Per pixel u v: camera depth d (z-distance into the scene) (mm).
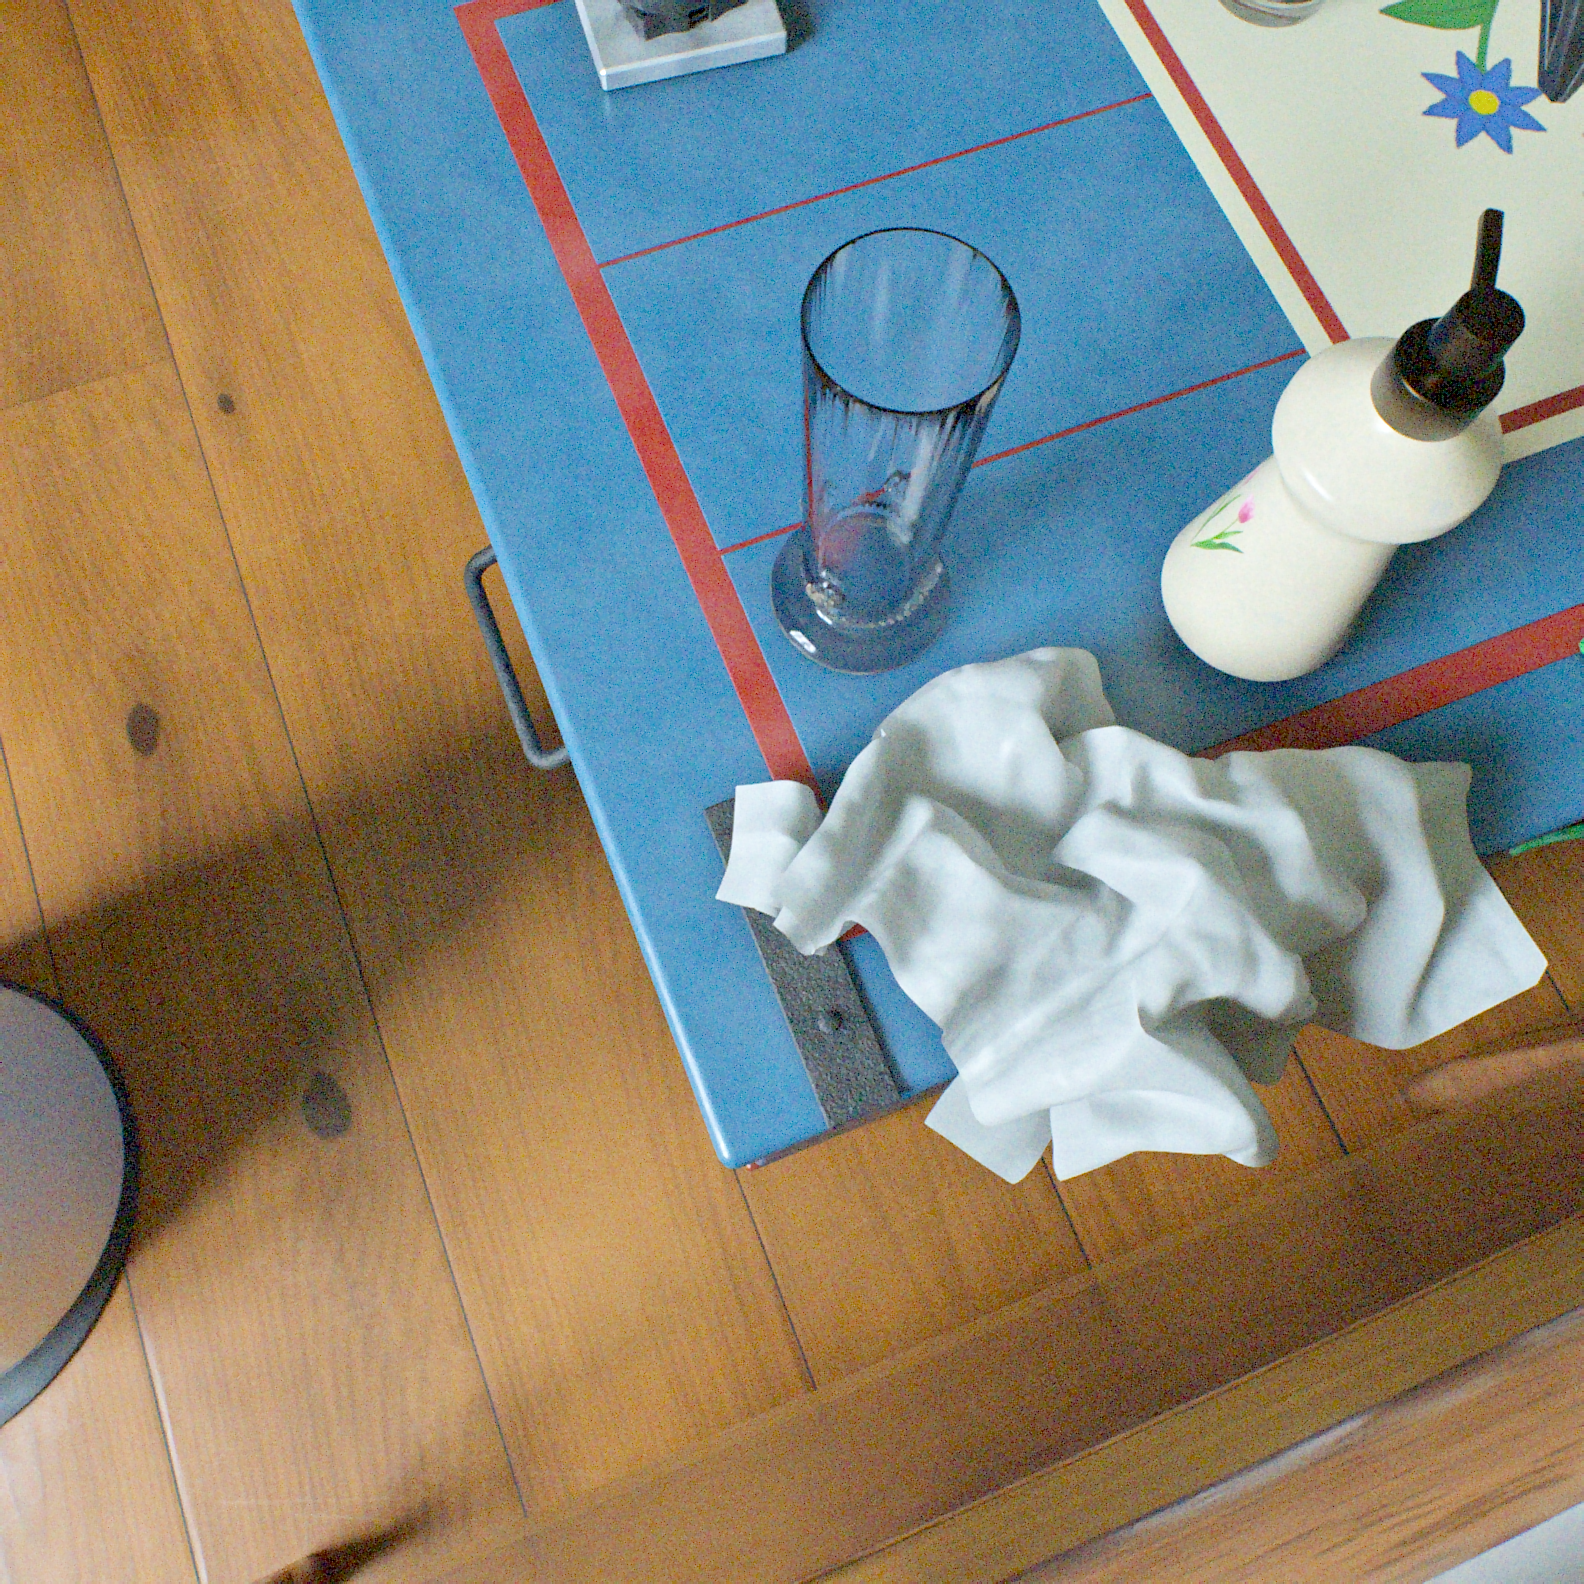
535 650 497
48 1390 914
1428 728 494
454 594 1104
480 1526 894
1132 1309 575
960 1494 407
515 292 544
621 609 501
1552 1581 468
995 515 515
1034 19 591
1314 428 382
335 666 1082
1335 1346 405
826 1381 927
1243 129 574
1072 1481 381
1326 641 463
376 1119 974
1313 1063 1001
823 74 579
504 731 1068
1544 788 488
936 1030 456
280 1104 975
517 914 1023
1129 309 545
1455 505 378
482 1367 924
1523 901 1043
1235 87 581
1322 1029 1009
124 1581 880
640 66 564
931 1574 352
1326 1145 983
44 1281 860
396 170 561
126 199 1218
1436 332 347
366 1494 899
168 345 1171
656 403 527
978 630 500
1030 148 569
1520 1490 299
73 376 1159
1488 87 584
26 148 1233
